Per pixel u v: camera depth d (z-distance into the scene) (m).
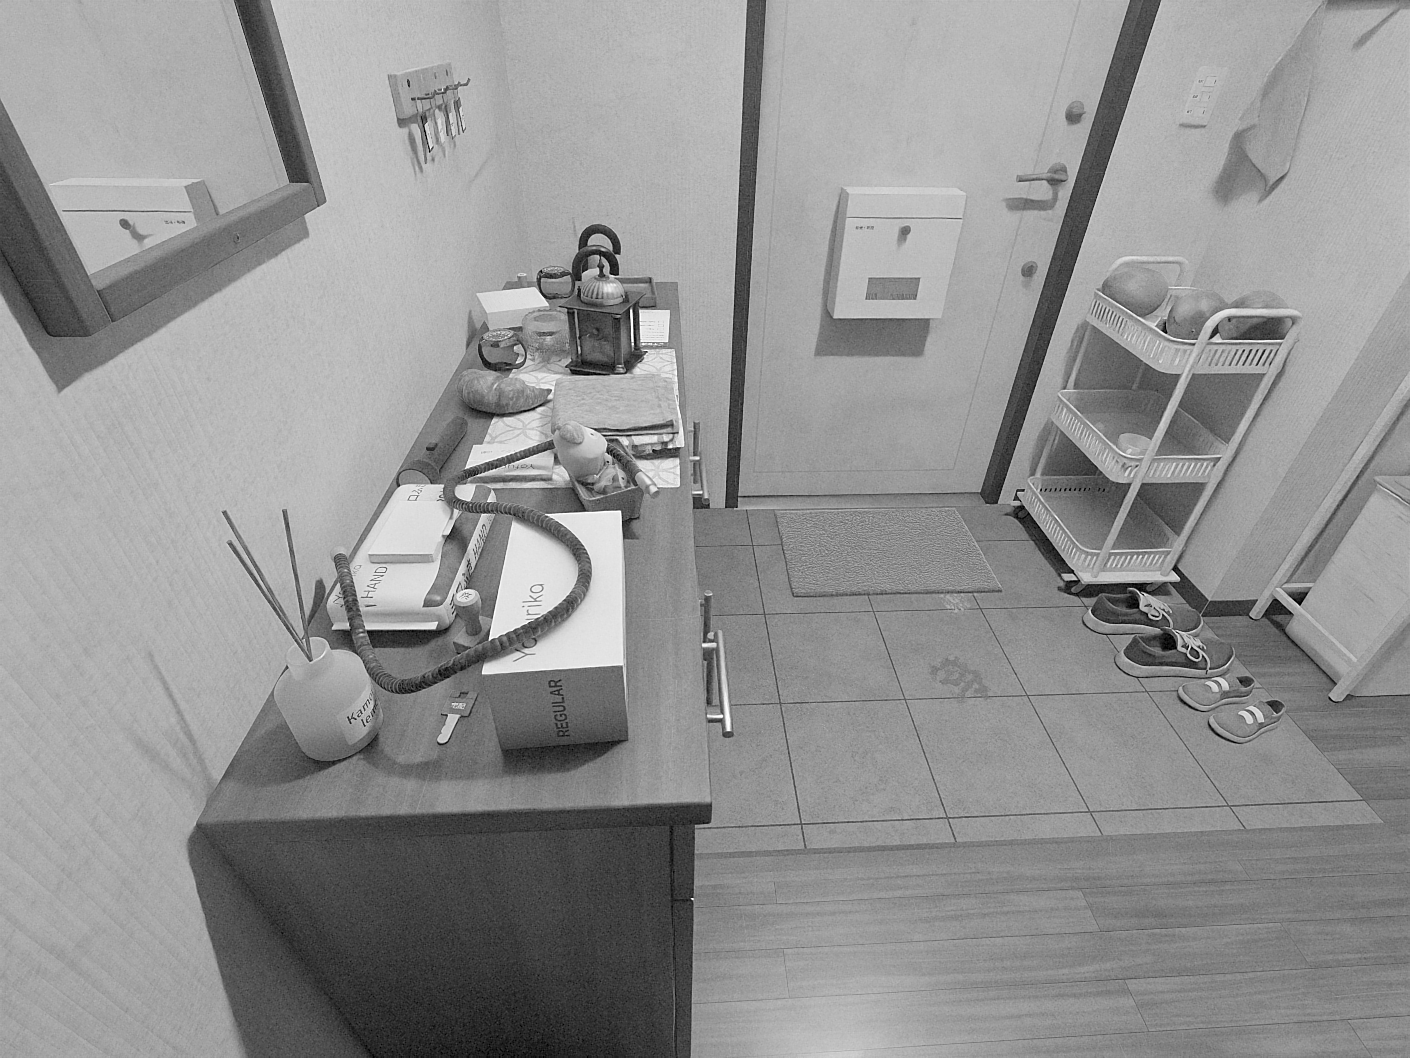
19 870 0.362
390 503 0.724
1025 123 1.705
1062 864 1.329
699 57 1.541
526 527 0.620
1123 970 1.183
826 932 1.223
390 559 0.644
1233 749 1.551
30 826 0.369
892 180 1.764
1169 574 1.920
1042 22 1.585
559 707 0.511
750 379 2.067
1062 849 1.350
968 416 2.183
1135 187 1.755
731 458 2.156
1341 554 1.685
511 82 1.549
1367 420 1.552
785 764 1.496
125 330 0.439
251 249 0.575
